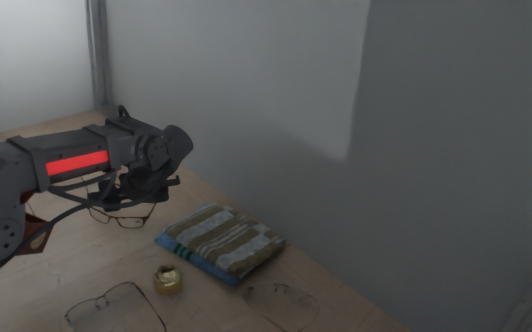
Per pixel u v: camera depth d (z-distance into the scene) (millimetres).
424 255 708
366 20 647
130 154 623
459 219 644
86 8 1174
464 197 628
